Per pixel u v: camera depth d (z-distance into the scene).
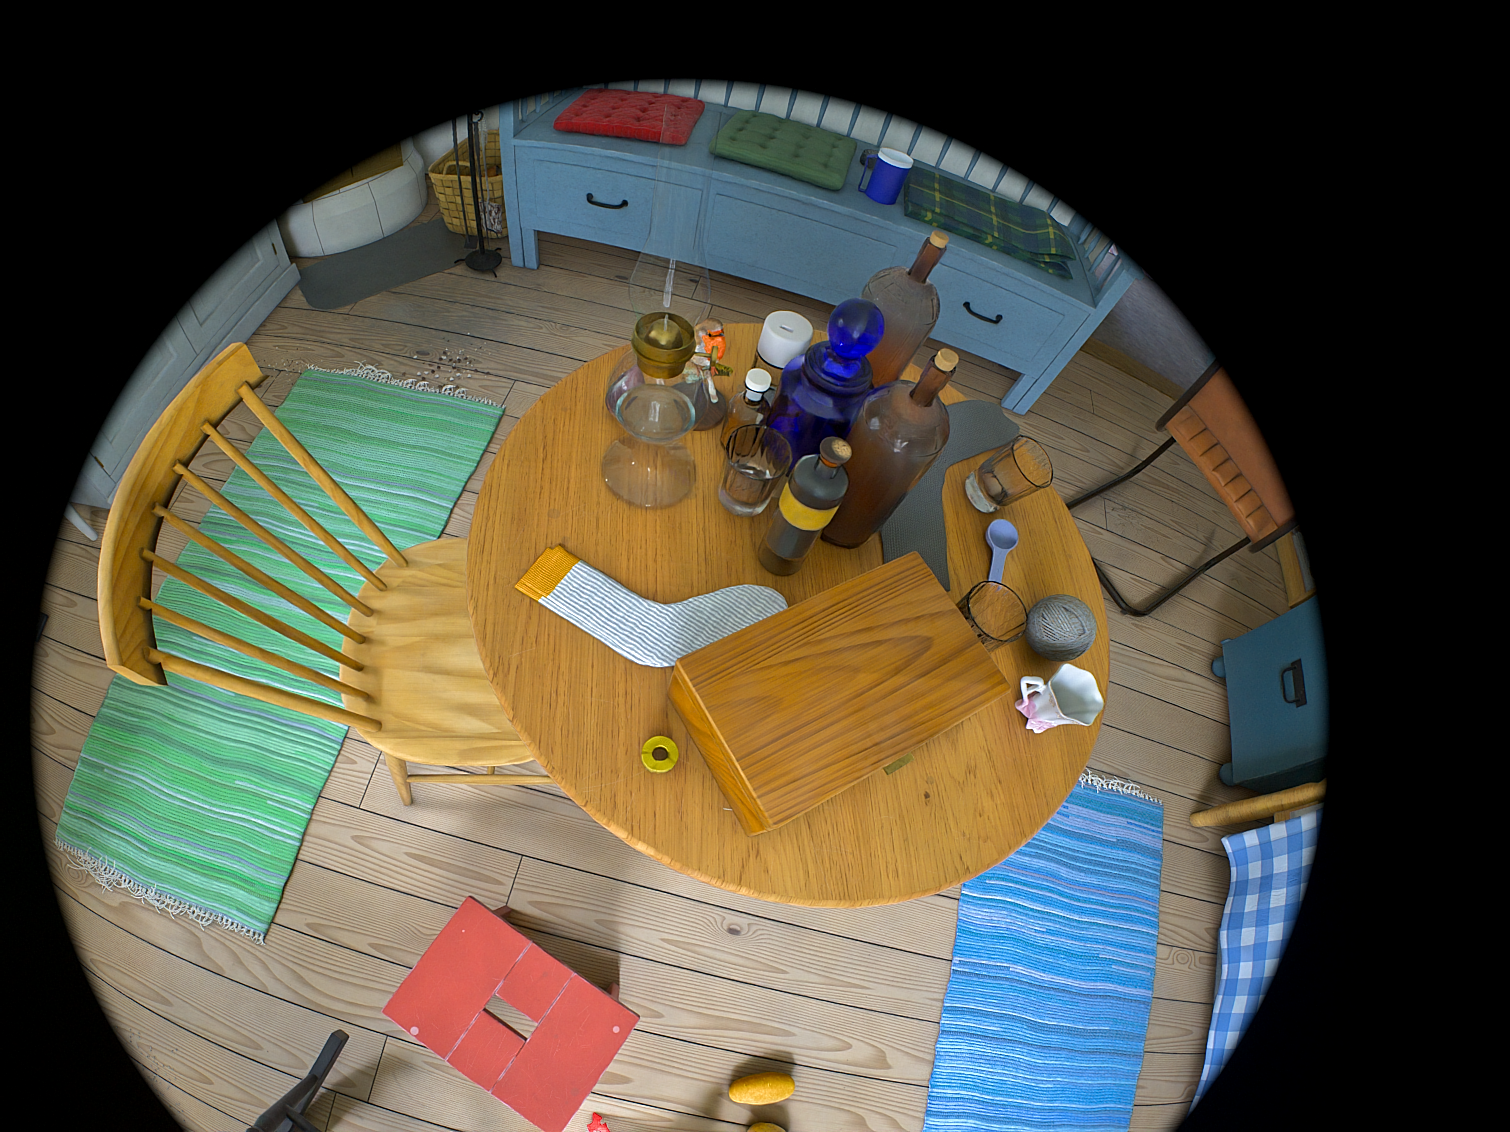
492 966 0.908
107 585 0.435
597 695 0.562
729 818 0.542
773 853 0.537
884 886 0.540
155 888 1.071
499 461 0.631
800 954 1.218
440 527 1.413
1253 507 1.219
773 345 0.599
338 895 1.138
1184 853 1.407
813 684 0.495
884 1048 1.179
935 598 0.539
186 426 0.522
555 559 0.593
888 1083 1.156
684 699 0.517
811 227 1.434
